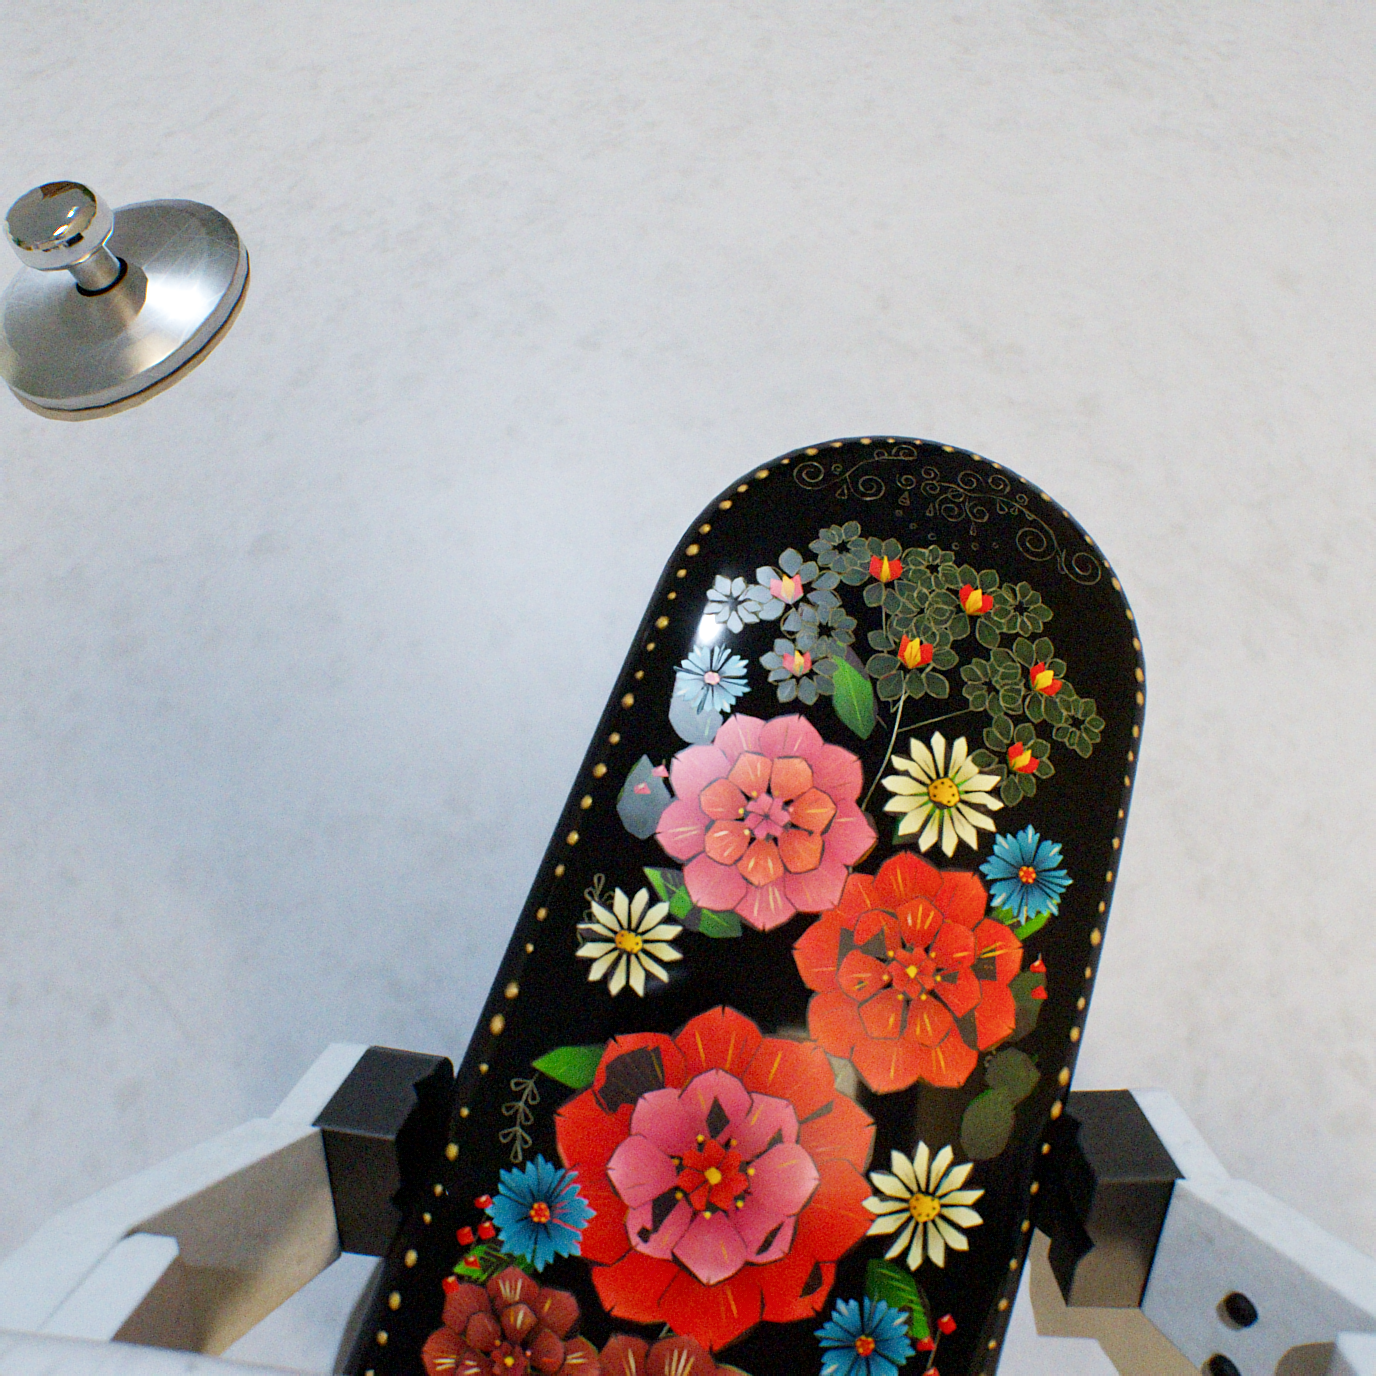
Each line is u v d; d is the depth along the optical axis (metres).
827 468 0.103
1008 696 0.091
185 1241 0.064
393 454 0.142
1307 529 0.137
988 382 0.148
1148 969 0.110
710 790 0.087
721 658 0.093
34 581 0.134
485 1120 0.076
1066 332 0.153
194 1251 0.065
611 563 0.134
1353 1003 0.107
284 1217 0.073
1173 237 0.164
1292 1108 0.102
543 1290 0.069
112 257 0.148
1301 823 0.117
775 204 0.166
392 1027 0.108
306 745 0.123
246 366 0.151
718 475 0.140
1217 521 0.137
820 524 0.100
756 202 0.166
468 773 0.121
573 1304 0.069
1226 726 0.123
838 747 0.089
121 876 0.115
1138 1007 0.108
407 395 0.147
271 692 0.126
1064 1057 0.079
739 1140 0.074
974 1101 0.076
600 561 0.134
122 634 0.130
